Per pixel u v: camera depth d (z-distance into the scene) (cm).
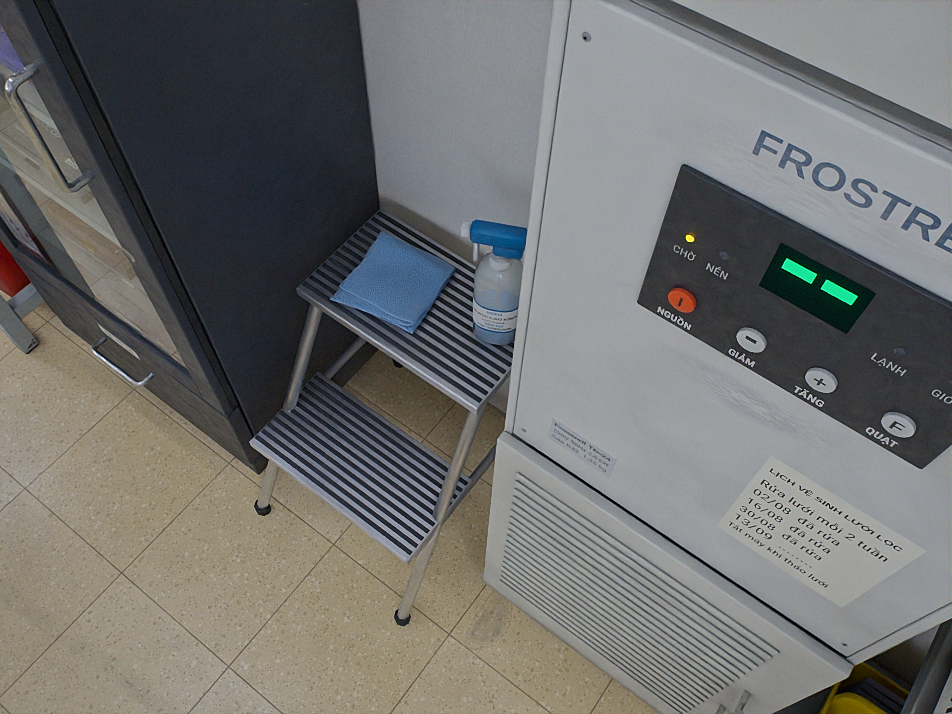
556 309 83.1
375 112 138.6
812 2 45.9
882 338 58.7
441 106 126.8
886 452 67.8
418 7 114.7
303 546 174.2
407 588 160.5
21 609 166.4
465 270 143.5
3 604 166.8
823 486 76.4
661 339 75.8
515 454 110.6
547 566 133.9
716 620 107.4
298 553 173.4
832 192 53.4
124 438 185.7
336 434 157.3
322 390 161.9
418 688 160.6
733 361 71.6
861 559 80.9
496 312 127.1
